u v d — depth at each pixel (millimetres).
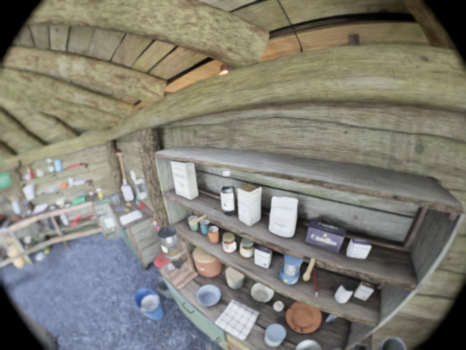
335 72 312
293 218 533
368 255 400
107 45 579
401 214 397
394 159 398
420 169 336
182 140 1120
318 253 466
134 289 1611
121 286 1614
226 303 840
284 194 703
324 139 554
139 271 1919
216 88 560
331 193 564
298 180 418
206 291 915
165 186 1027
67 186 2061
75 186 2098
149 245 1981
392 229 421
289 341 568
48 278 1294
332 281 574
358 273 358
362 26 327
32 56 363
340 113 486
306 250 489
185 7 336
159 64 805
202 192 993
